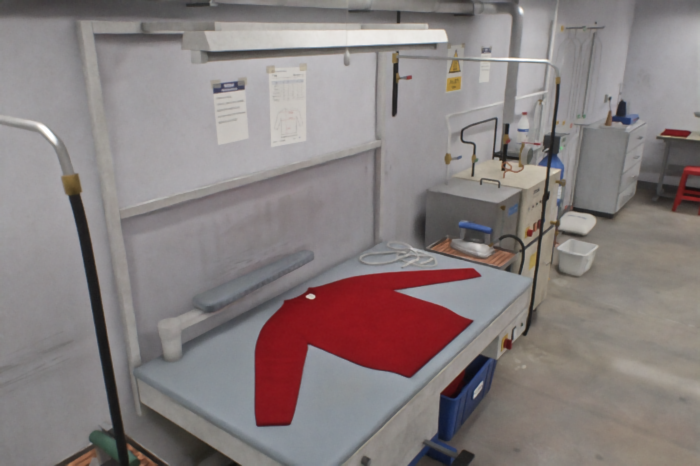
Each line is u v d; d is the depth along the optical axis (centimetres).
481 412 288.6
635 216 588.9
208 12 185.3
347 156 263.0
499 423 280.6
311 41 167.3
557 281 437.8
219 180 204.0
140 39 168.1
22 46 142.9
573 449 263.3
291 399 167.5
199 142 193.4
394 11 268.8
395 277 249.4
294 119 228.6
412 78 294.2
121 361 186.6
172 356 187.4
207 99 192.3
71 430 177.1
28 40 143.7
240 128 206.6
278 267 221.4
